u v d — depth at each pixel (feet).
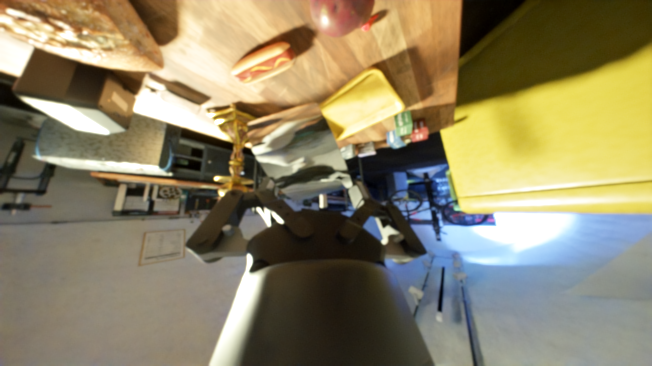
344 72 1.128
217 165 5.806
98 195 5.043
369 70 1.034
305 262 0.182
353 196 0.533
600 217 8.409
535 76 2.179
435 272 10.673
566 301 5.838
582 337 4.435
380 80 1.198
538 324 5.231
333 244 0.289
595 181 1.767
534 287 7.180
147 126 3.350
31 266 3.697
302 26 0.842
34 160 4.387
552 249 9.515
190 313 4.429
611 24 1.669
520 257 10.521
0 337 2.954
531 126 2.220
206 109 1.461
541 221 12.705
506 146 2.473
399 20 0.827
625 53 1.603
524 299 6.596
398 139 1.891
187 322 4.224
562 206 1.989
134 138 3.203
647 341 3.844
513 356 4.361
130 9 0.689
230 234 0.282
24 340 3.022
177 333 3.956
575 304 5.562
